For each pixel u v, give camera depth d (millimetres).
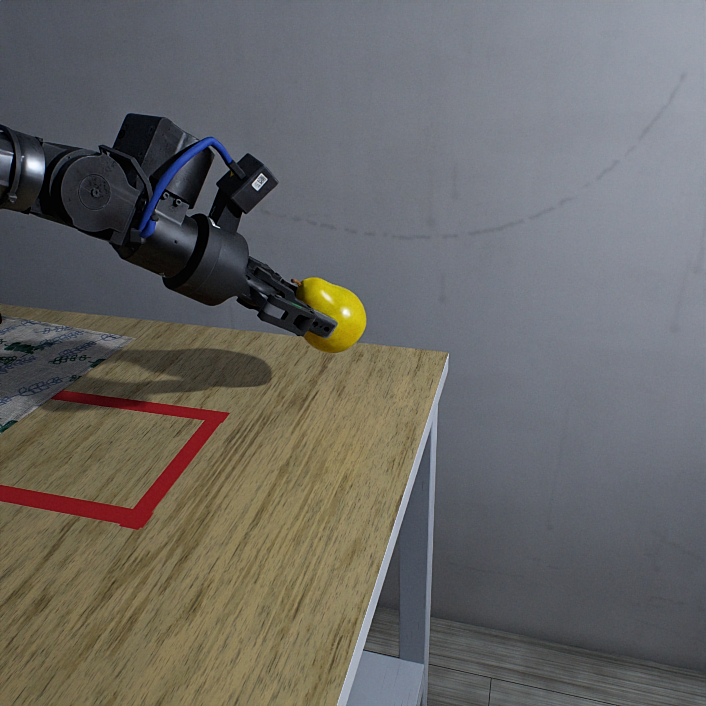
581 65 835
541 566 1267
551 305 1003
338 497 601
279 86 949
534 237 958
